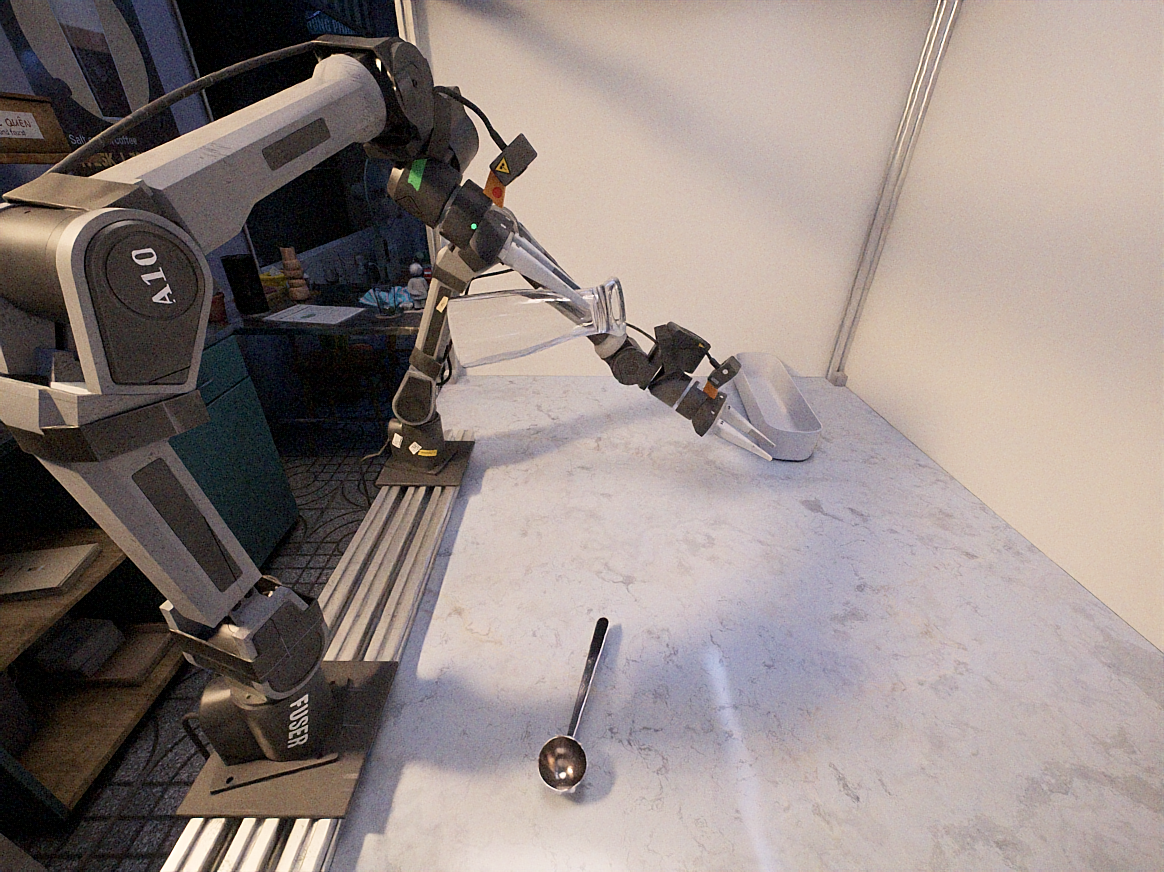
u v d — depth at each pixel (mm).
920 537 728
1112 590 613
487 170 1024
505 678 533
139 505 270
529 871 392
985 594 635
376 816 424
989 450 789
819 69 930
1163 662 553
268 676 352
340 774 419
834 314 1166
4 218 235
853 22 895
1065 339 671
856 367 1153
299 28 4402
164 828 1057
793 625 593
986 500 794
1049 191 697
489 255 447
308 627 381
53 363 257
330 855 394
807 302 1152
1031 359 719
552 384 1211
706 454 928
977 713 502
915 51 915
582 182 1032
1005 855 402
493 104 965
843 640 575
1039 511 706
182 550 296
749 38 908
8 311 248
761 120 972
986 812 428
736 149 997
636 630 586
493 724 491
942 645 570
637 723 491
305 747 425
